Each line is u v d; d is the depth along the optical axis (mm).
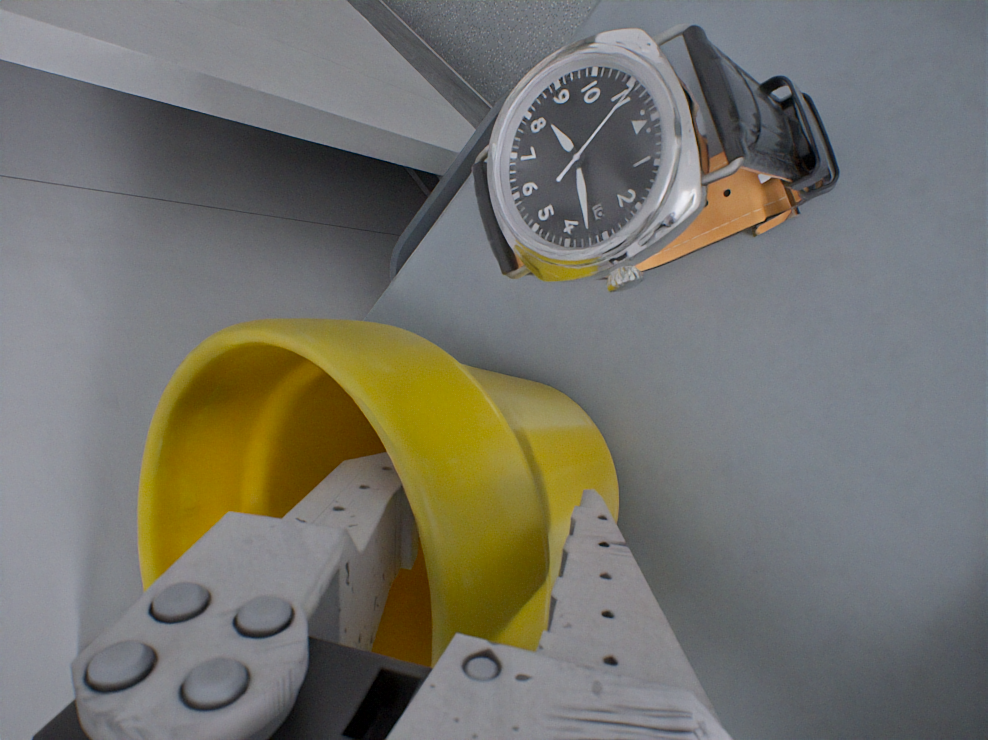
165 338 695
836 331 165
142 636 72
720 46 179
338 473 134
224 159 993
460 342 234
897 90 156
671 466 190
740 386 178
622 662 87
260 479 190
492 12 1330
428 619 198
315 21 1037
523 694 73
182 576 82
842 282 163
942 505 153
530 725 69
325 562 86
